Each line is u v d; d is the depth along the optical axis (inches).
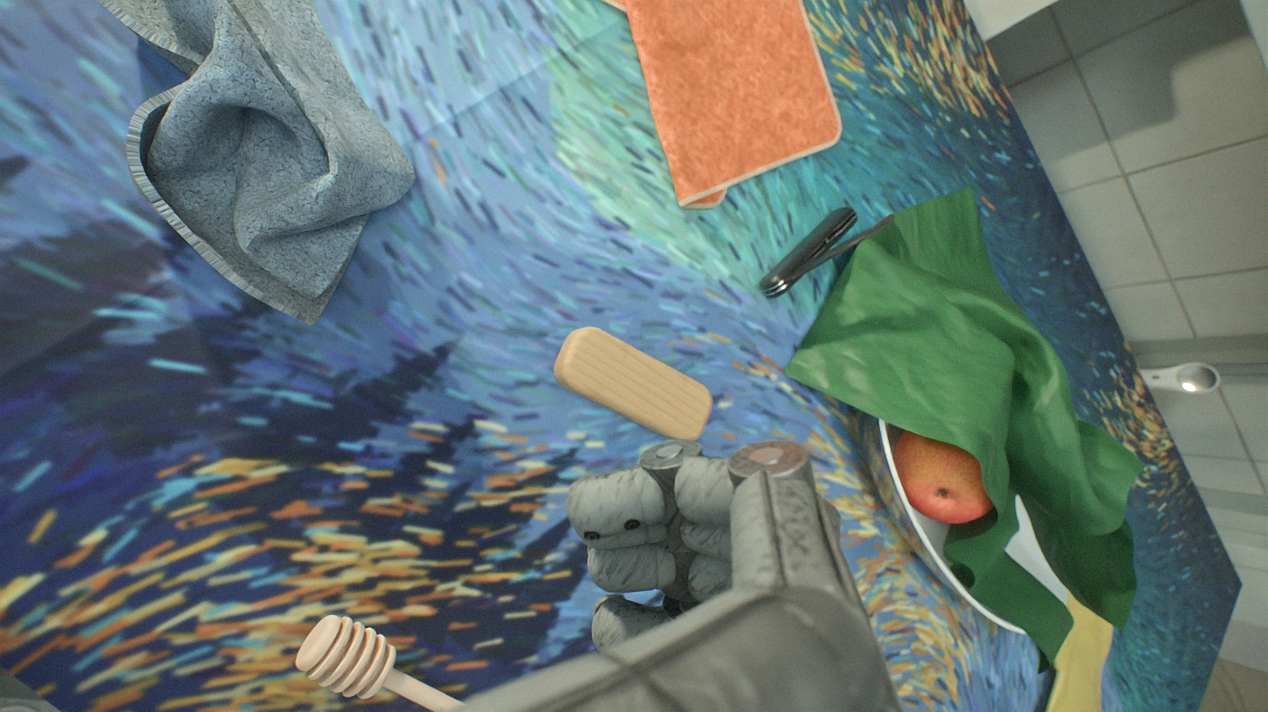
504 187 12.23
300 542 10.18
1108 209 34.89
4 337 8.63
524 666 11.83
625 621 5.96
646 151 13.87
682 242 14.18
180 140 8.62
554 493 12.33
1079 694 19.62
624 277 13.40
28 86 8.91
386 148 10.66
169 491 9.40
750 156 15.21
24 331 8.73
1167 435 24.84
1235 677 52.80
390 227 11.16
